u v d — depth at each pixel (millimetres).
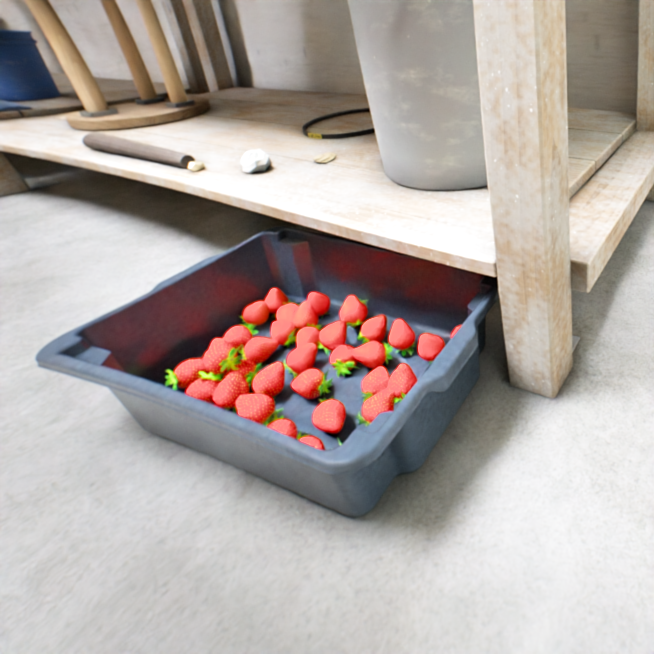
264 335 597
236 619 320
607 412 490
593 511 383
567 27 1029
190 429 404
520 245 439
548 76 385
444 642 301
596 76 1046
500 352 582
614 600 320
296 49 1388
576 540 360
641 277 736
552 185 423
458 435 462
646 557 346
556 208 439
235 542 362
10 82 1318
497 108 394
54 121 1085
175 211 980
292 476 370
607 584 329
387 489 402
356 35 586
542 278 444
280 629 313
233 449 390
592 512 383
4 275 753
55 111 1255
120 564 358
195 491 401
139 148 769
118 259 788
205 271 563
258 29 1427
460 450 444
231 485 404
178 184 684
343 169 715
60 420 481
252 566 346
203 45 1426
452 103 574
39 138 933
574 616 312
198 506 389
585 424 475
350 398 501
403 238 507
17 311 661
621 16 974
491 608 317
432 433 430
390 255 601
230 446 389
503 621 310
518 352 498
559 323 489
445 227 531
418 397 378
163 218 947
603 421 478
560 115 419
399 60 551
